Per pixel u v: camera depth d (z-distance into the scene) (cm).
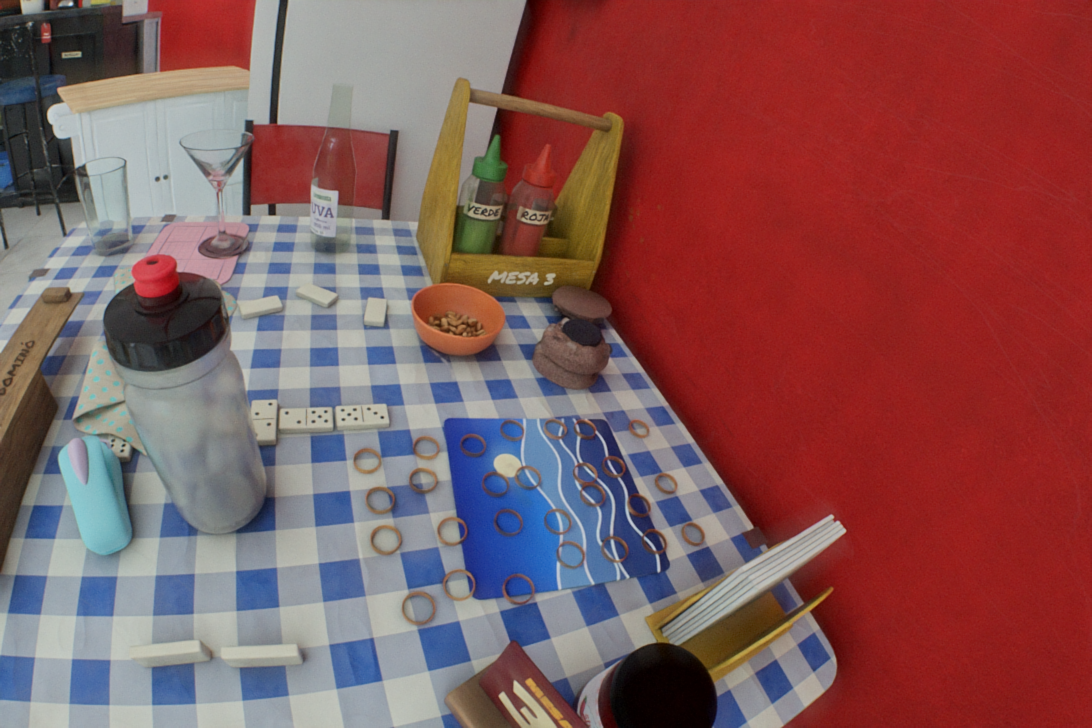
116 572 22.0
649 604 33.7
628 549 37.0
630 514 40.0
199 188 149.7
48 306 30.2
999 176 22.6
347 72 79.7
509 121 103.5
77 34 117.3
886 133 30.3
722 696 28.5
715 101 47.3
